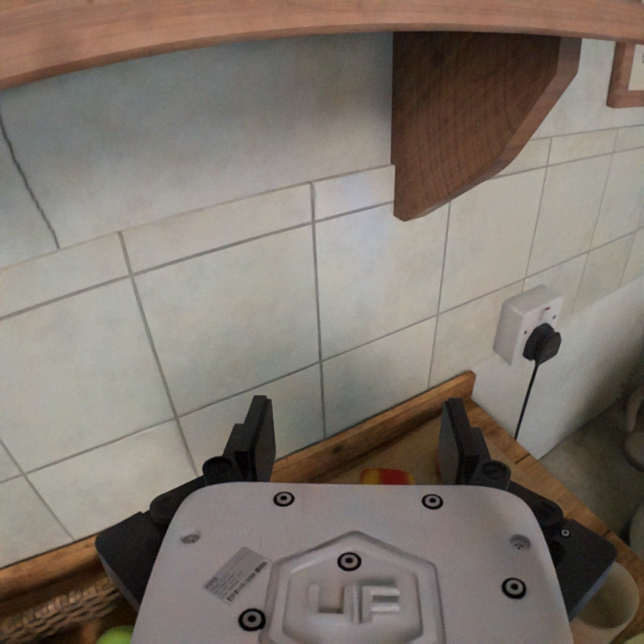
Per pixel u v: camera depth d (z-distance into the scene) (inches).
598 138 21.29
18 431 13.67
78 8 3.73
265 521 4.56
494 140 11.81
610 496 36.70
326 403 20.66
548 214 22.12
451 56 12.00
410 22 5.54
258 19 4.67
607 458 39.98
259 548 4.23
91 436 15.29
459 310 22.16
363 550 4.21
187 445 17.80
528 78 10.13
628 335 38.07
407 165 15.47
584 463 39.81
